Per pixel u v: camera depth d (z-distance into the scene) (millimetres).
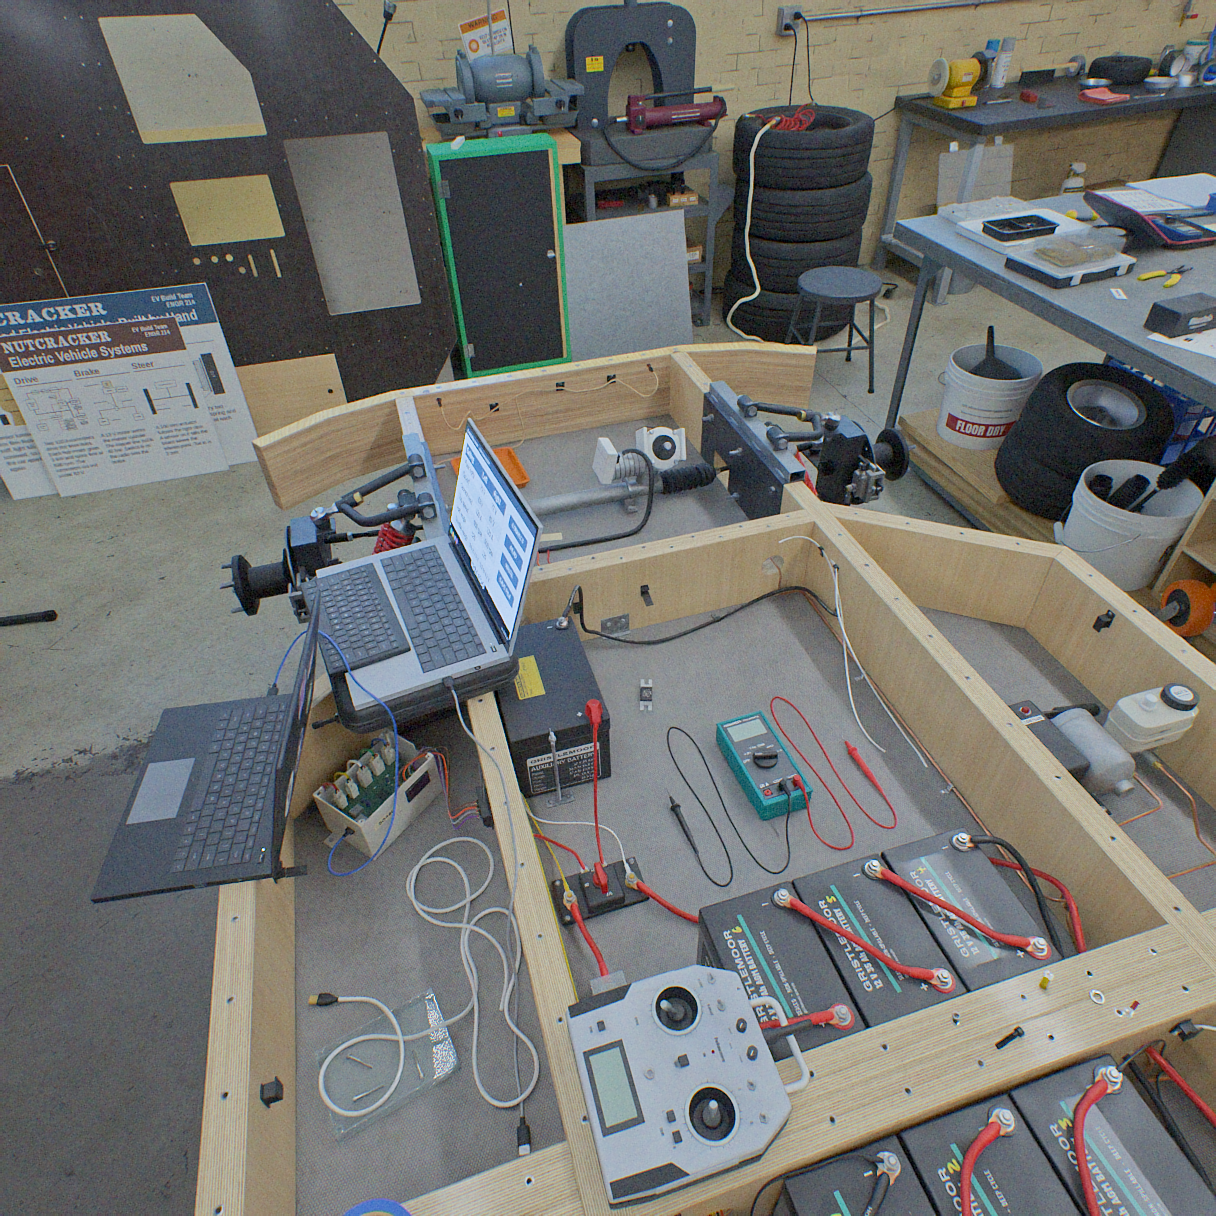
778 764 1353
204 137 3007
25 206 2725
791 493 1710
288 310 3115
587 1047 861
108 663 2466
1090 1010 922
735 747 1382
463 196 3265
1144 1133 852
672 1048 858
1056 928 1182
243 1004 951
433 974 1153
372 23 3437
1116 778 1200
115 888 1056
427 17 3479
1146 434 2401
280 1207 909
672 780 1390
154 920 1844
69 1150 1519
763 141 3575
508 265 3485
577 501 1948
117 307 2938
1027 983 945
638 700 1529
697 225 4381
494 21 3555
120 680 2411
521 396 2181
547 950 986
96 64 2599
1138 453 2396
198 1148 1512
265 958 1040
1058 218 2540
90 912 1864
